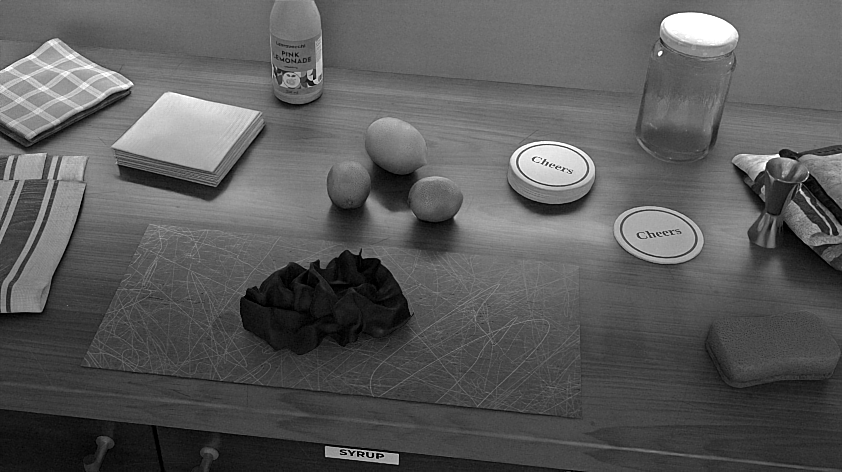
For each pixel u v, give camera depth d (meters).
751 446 0.896
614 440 0.896
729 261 1.084
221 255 1.061
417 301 1.019
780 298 1.043
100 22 1.349
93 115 1.250
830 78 1.290
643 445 0.893
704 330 1.004
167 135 1.185
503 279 1.048
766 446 0.897
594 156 1.221
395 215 1.123
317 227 1.102
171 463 1.026
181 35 1.349
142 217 1.105
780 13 1.243
